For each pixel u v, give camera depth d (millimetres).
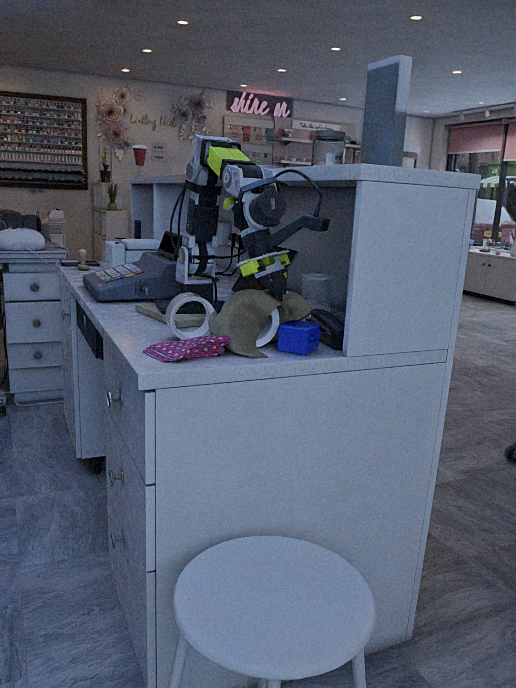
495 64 4826
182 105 6582
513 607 1525
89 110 6193
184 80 6281
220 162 1133
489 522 1946
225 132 6834
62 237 5093
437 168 8060
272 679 723
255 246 1091
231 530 1086
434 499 2087
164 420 971
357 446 1162
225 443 1032
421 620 1465
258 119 6970
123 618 1423
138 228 2240
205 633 781
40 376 2826
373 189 1026
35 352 2767
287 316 1103
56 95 6021
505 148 7056
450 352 1203
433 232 1105
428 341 1170
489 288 6693
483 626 1450
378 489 1217
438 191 1086
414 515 1284
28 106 5889
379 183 1028
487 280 6714
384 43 4413
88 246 6555
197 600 847
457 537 1849
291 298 1117
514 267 6339
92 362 2021
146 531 1013
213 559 946
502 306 6379
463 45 4324
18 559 1627
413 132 7956
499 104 6651
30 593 1491
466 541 1829
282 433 1078
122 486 1209
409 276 1108
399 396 1175
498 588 1602
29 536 1739
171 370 958
